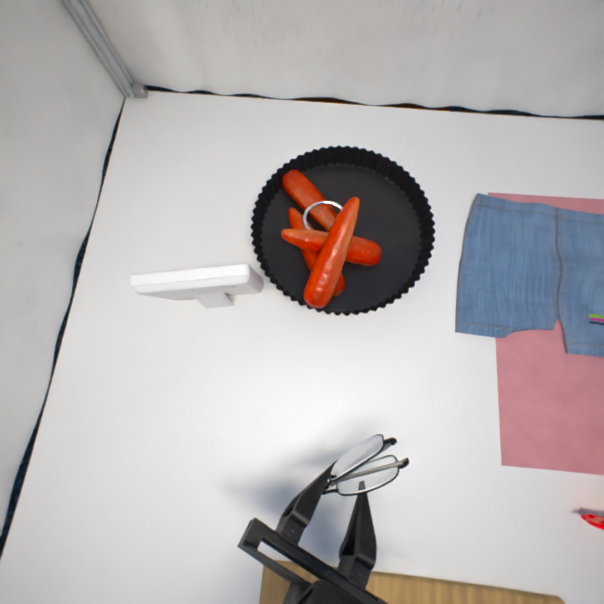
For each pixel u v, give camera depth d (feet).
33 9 1.460
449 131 2.000
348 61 1.814
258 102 2.065
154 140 2.012
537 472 1.564
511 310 1.702
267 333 1.733
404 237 1.840
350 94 2.013
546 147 1.966
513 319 1.675
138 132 2.027
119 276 1.815
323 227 1.806
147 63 1.951
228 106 2.061
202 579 1.481
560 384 1.653
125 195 1.928
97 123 1.892
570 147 1.963
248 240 1.853
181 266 1.823
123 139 2.016
